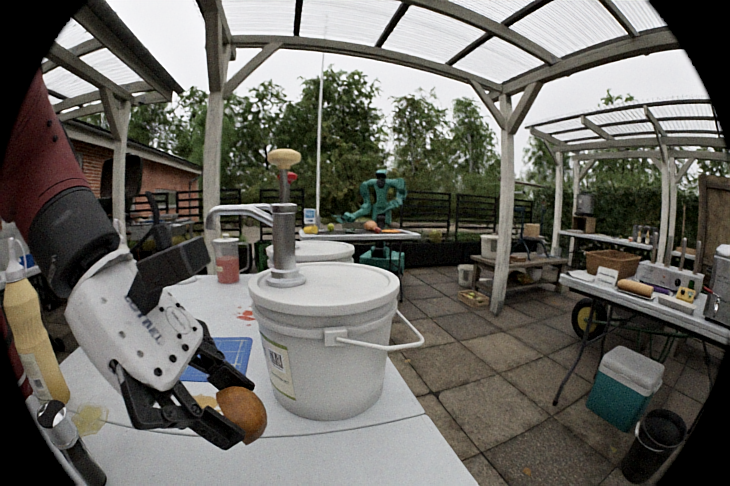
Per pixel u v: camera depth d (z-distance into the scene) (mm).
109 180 2419
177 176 7932
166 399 149
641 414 762
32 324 182
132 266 176
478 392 1377
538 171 27281
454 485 228
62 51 621
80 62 878
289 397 346
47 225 103
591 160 3816
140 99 2055
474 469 846
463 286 3453
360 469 261
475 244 4717
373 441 310
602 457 682
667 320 583
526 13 1143
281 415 349
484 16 1292
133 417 108
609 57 1013
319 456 279
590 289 982
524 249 5098
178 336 178
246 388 225
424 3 1184
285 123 18089
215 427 157
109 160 2326
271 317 322
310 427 331
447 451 284
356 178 14329
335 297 335
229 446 166
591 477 605
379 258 3351
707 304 415
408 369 1661
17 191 79
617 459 625
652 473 380
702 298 590
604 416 916
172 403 154
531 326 2183
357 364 338
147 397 142
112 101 1480
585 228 4041
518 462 832
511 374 1512
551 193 5242
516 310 2584
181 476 200
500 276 2371
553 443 883
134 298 152
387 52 1781
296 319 307
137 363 127
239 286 954
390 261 3208
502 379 1474
